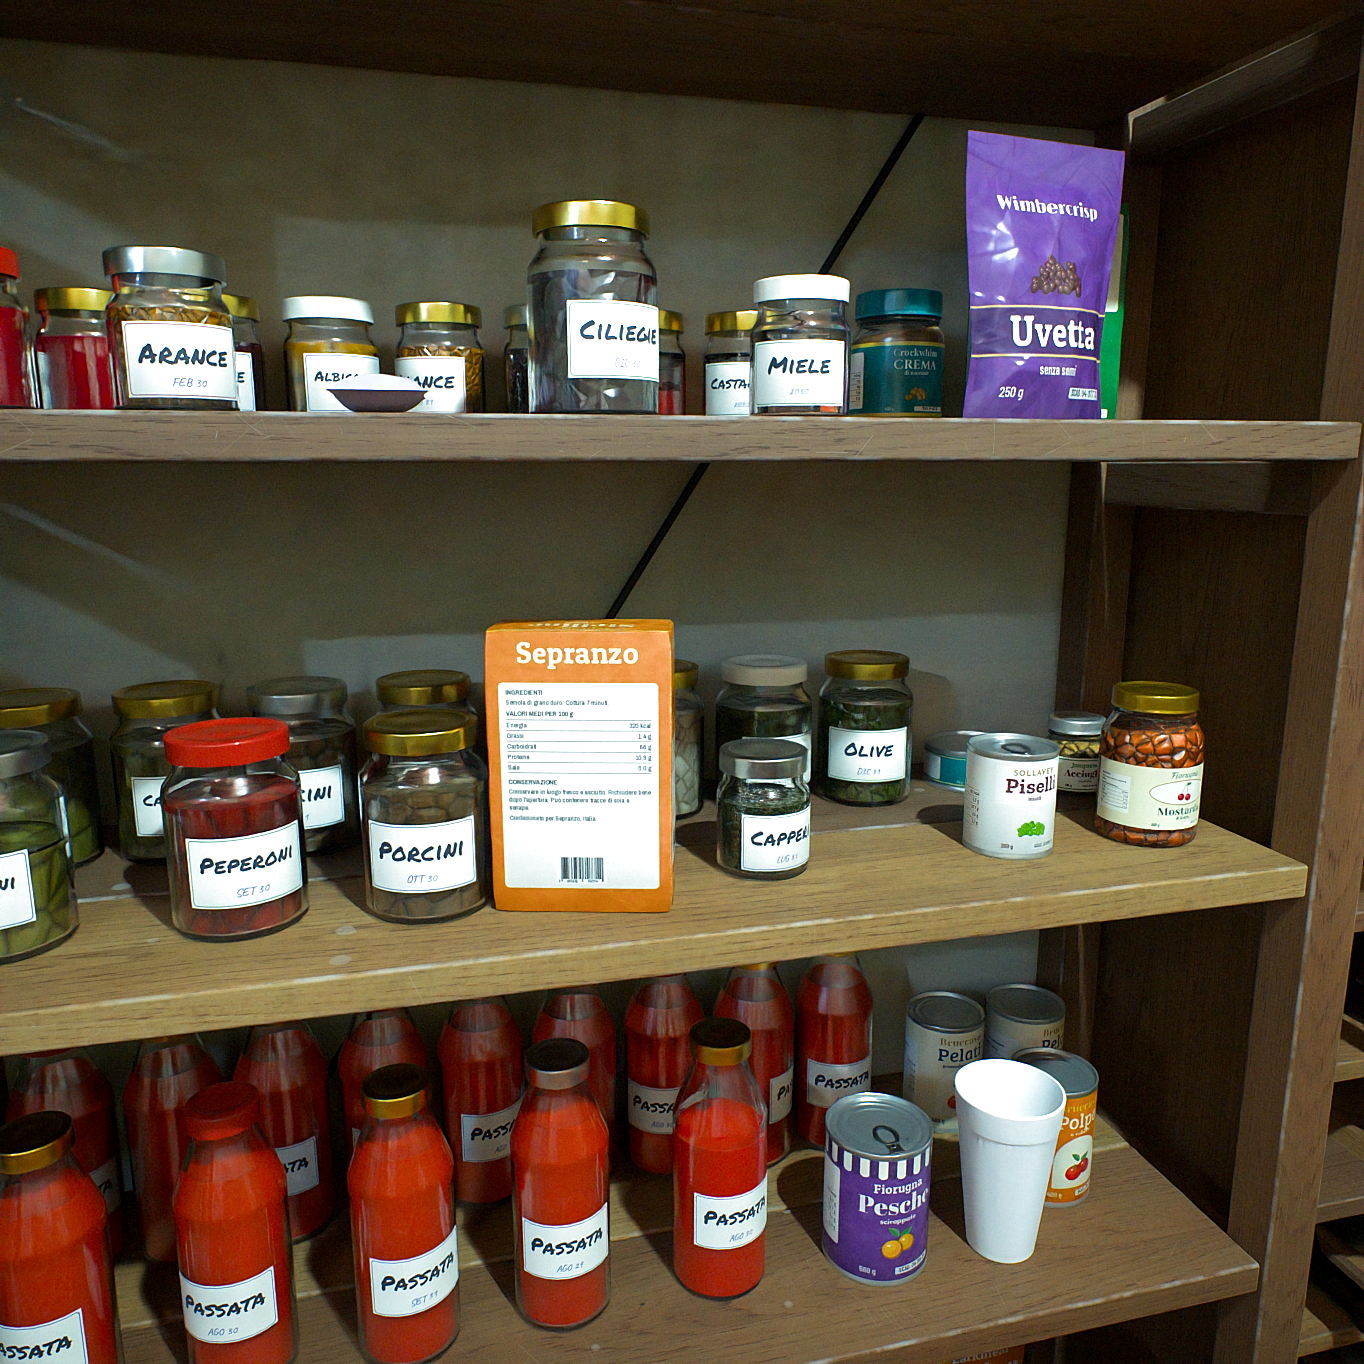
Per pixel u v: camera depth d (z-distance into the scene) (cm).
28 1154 67.7
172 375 59.9
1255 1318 87.3
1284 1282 86.7
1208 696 97.3
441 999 64.4
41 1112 71.7
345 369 76.9
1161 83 86.7
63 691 80.6
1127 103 91.5
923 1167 83.3
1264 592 90.4
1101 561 103.2
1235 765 94.6
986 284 73.3
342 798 81.9
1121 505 99.6
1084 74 84.6
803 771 76.2
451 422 58.2
